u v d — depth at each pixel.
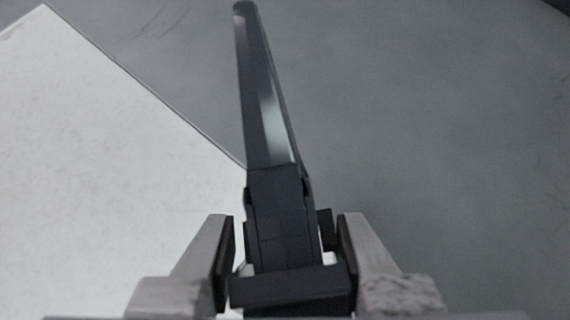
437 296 0.072
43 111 0.207
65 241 0.177
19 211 0.182
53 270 0.171
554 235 0.963
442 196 1.001
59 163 0.194
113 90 0.214
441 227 0.965
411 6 1.300
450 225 0.968
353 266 0.086
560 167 1.049
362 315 0.076
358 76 1.160
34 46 0.227
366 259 0.086
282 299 0.080
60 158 0.195
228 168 0.195
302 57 1.185
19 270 0.170
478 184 1.019
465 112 1.117
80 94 0.212
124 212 0.184
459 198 1.000
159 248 0.177
